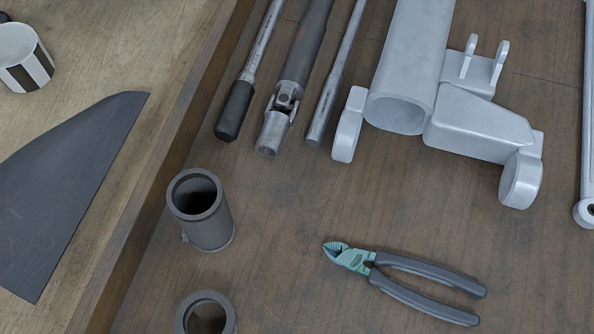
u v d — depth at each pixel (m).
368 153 0.707
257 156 0.706
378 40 0.792
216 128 0.690
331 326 0.608
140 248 0.629
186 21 0.950
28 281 0.706
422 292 0.625
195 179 0.577
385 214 0.669
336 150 0.645
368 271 0.624
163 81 0.893
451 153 0.707
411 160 0.702
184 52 0.920
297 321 0.611
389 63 0.672
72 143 0.790
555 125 0.725
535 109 0.737
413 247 0.649
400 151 0.708
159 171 0.623
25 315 0.722
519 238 0.654
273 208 0.673
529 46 0.786
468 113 0.648
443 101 0.656
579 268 0.637
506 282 0.630
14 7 0.967
